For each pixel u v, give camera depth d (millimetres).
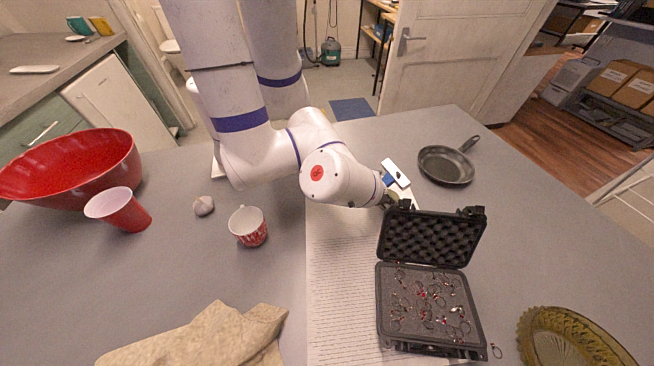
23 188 562
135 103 1478
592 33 3972
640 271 558
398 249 469
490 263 560
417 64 1449
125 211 529
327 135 429
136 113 1472
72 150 661
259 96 364
